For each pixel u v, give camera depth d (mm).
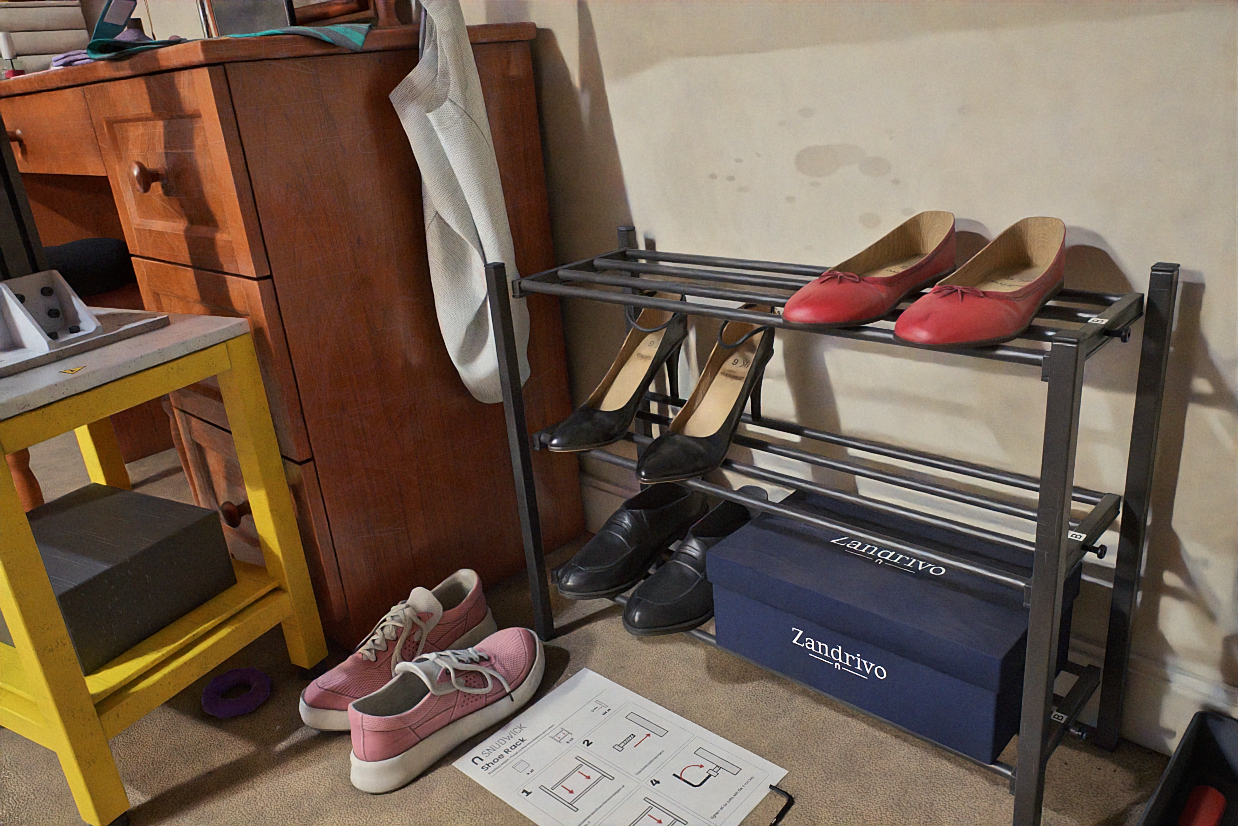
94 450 1233
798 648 918
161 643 1017
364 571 1182
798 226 1045
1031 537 969
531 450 1355
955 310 682
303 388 1073
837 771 948
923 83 896
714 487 937
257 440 1058
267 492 1078
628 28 1123
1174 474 850
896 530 966
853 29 927
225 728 1104
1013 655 776
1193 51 738
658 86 1119
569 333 1383
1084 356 629
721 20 1029
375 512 1177
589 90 1199
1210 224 768
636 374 1132
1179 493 853
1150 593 901
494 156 1124
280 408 1076
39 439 847
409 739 986
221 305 1101
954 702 807
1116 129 793
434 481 1237
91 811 933
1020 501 965
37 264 975
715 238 1133
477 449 1280
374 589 1199
